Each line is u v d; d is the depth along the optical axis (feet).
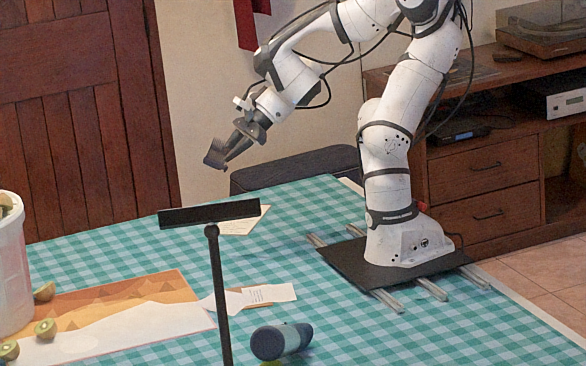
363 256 11.599
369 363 10.072
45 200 16.783
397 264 11.347
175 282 11.652
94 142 16.805
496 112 18.043
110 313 11.221
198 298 11.353
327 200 13.064
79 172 16.845
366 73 17.607
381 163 11.265
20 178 16.579
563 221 17.931
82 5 16.245
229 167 17.570
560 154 19.284
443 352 10.121
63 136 16.630
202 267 11.915
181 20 16.735
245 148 11.691
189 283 11.639
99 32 16.387
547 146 19.158
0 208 10.638
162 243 12.485
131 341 10.727
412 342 10.306
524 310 10.616
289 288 11.358
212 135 17.346
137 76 16.729
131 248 12.446
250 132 11.657
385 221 11.270
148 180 17.189
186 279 11.719
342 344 10.379
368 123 10.947
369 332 10.517
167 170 17.236
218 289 7.847
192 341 10.656
